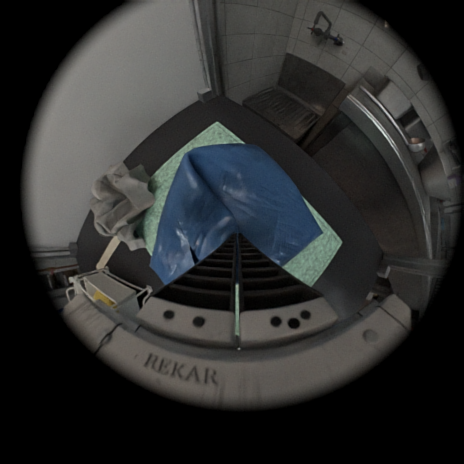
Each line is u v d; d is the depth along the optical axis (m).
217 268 0.060
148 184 0.231
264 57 0.445
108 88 0.094
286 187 0.174
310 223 0.167
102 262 0.168
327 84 0.466
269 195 0.163
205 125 0.282
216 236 0.128
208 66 0.206
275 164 0.178
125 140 0.220
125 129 0.199
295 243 0.153
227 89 0.527
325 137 0.290
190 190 0.112
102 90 0.085
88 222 0.194
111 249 0.185
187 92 0.263
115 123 0.165
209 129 0.273
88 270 0.146
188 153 0.114
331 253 0.201
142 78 0.140
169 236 0.119
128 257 0.186
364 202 0.298
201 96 0.285
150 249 0.194
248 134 0.276
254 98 0.715
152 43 0.086
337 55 0.269
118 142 0.204
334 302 0.167
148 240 0.199
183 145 0.264
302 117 0.782
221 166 0.139
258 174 0.158
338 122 0.223
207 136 0.267
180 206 0.115
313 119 0.720
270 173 0.166
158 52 0.113
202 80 0.261
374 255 0.195
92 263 0.159
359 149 0.220
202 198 0.118
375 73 0.182
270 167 0.169
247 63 0.435
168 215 0.119
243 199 0.154
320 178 0.250
